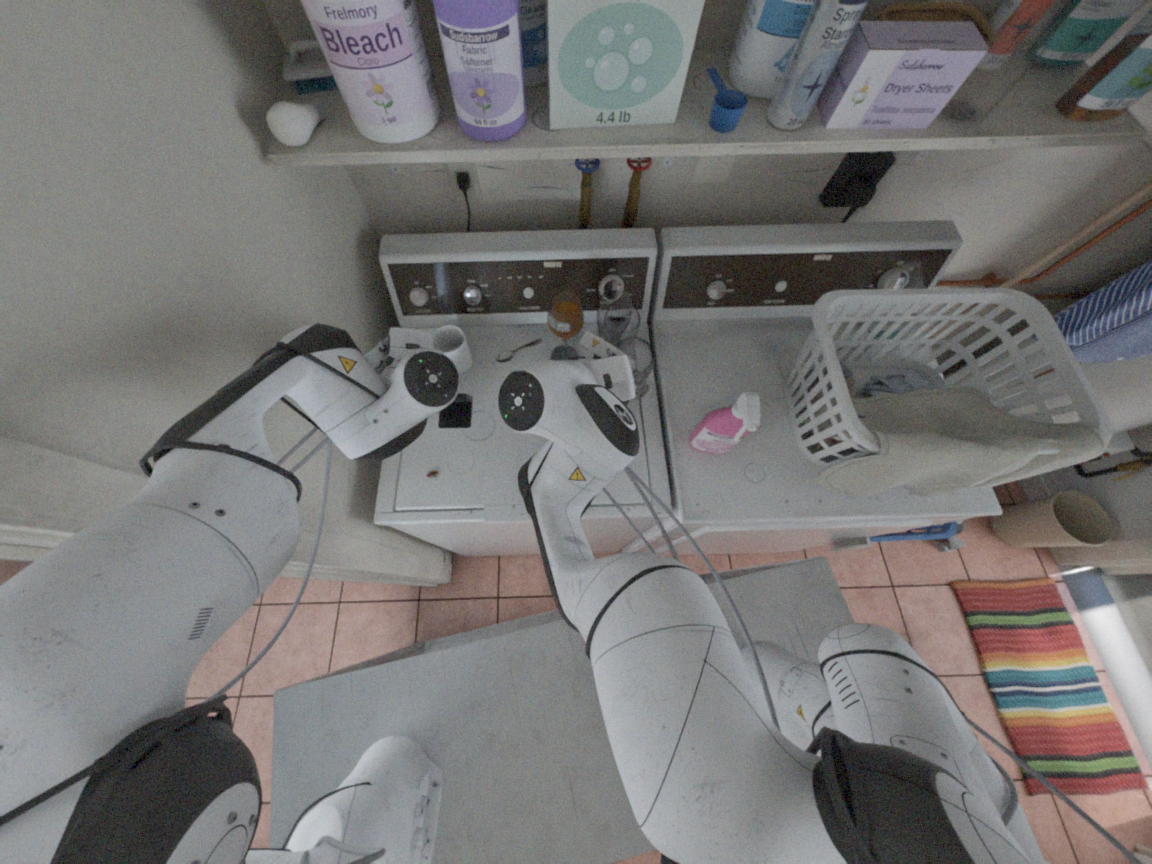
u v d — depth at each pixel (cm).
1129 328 81.0
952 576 170.0
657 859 137.2
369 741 72.9
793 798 21.8
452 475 92.3
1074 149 94.7
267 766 147.5
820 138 65.5
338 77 58.1
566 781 70.6
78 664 19.8
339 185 91.1
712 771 21.3
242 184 62.1
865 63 58.3
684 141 65.5
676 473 92.8
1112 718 150.2
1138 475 147.8
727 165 95.9
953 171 98.9
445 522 90.6
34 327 36.6
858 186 94.2
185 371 51.6
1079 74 71.3
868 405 91.0
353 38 52.8
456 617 165.5
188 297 52.3
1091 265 129.8
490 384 101.0
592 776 70.8
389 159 66.1
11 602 19.9
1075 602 165.8
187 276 52.3
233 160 60.5
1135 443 148.3
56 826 18.1
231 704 154.8
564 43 56.5
